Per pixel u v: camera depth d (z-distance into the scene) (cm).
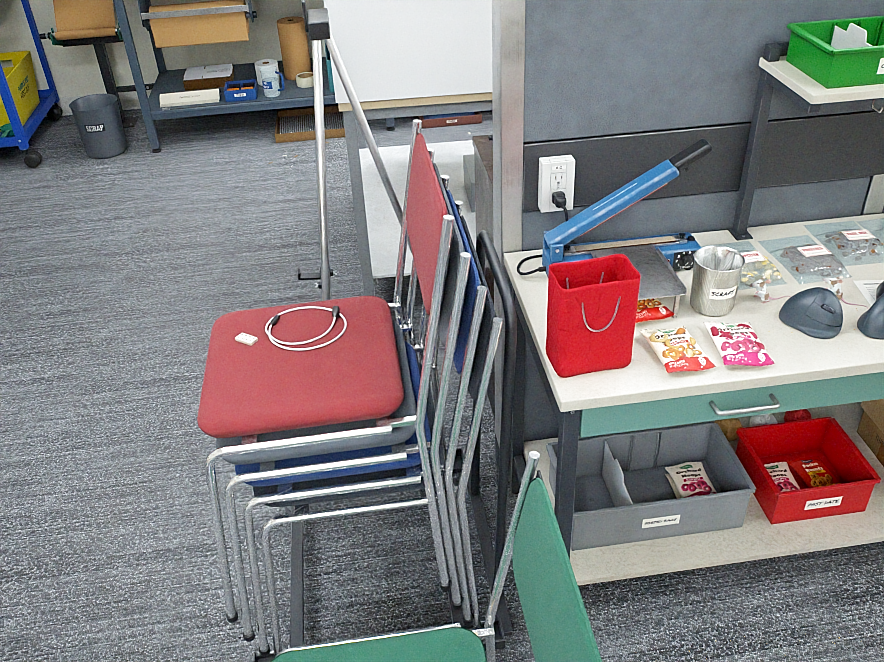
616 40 170.1
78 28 430.8
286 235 362.4
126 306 322.3
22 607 211.5
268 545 166.4
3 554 225.6
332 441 158.1
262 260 346.1
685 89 178.2
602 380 156.0
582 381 156.0
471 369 149.1
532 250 195.3
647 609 203.7
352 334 174.1
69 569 220.7
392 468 163.9
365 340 172.3
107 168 427.3
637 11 167.2
